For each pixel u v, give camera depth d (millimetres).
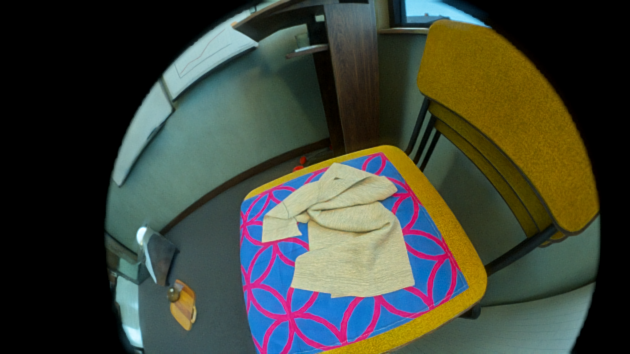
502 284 417
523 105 82
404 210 288
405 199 298
